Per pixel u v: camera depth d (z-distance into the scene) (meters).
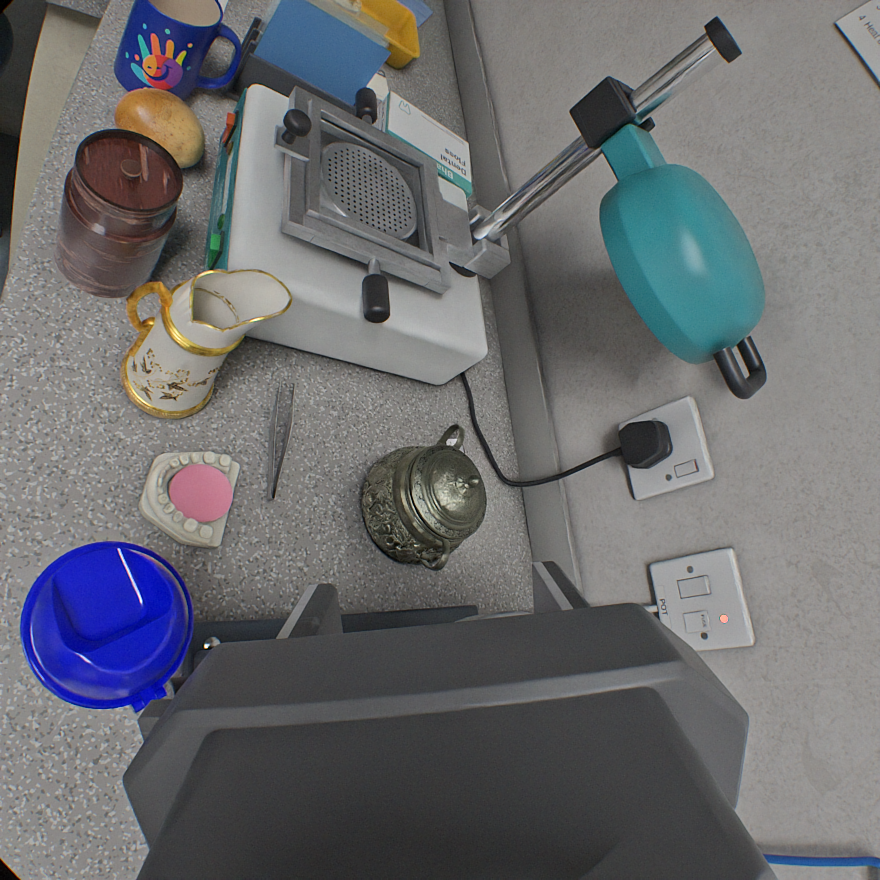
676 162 0.566
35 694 0.298
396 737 0.082
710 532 0.486
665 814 0.064
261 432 0.463
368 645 0.104
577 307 0.649
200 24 0.483
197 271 0.472
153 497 0.371
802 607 0.414
